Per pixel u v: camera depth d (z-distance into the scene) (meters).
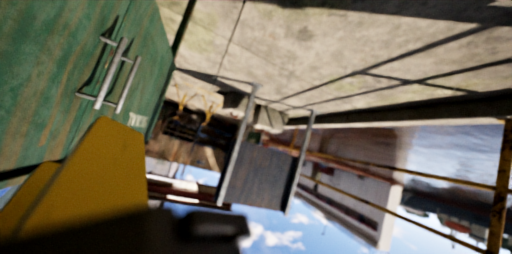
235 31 1.258
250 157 2.196
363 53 1.085
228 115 5.616
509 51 0.794
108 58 0.382
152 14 0.514
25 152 0.263
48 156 0.309
